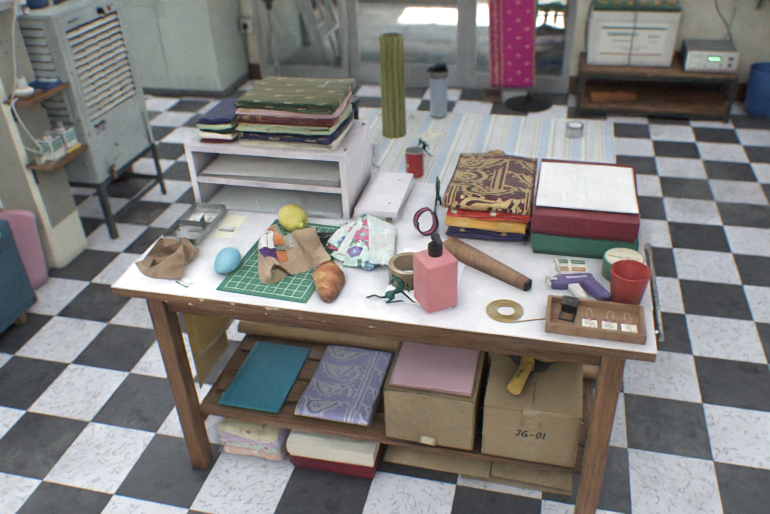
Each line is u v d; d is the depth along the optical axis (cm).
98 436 227.5
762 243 312.1
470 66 491.0
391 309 160.8
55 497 207.3
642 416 226.3
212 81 491.5
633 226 167.6
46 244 309.3
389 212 193.1
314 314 161.9
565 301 154.6
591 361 157.7
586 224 170.6
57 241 310.2
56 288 301.9
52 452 222.3
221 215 199.8
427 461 211.2
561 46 489.3
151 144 358.2
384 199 199.4
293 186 195.9
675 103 442.8
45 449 223.5
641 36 425.7
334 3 817.7
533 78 459.1
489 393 183.4
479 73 495.4
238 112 190.0
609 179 185.6
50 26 281.5
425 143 291.7
